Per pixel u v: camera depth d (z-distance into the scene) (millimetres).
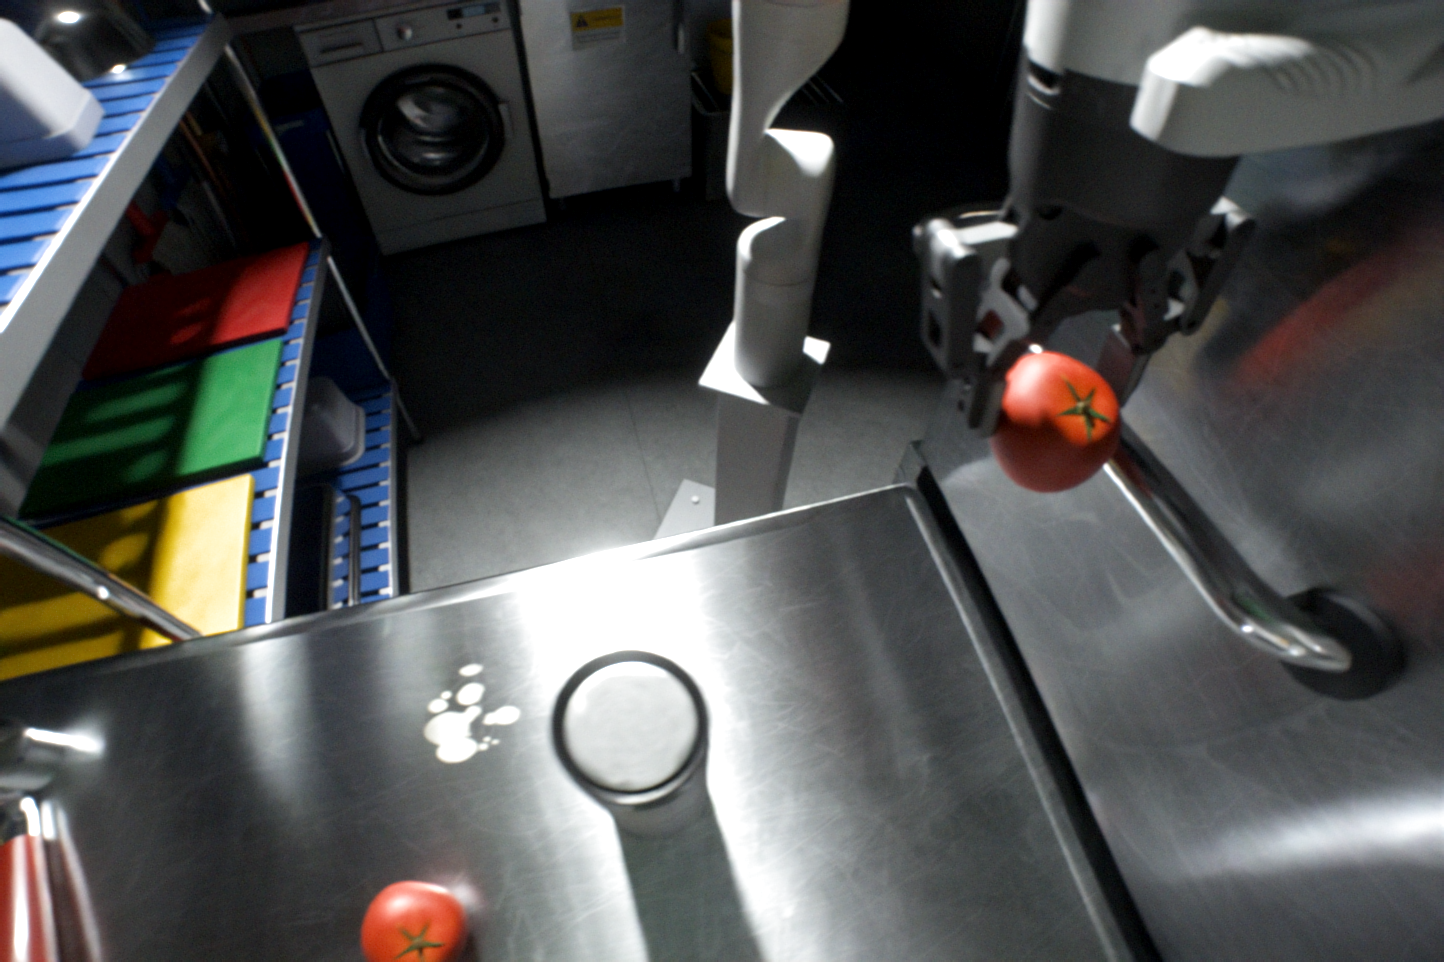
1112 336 277
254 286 1066
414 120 2116
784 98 530
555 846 417
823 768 448
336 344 1547
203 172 1286
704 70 2274
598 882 404
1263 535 259
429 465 1692
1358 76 114
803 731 464
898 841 418
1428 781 211
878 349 1928
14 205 510
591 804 434
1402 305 190
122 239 1209
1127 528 351
